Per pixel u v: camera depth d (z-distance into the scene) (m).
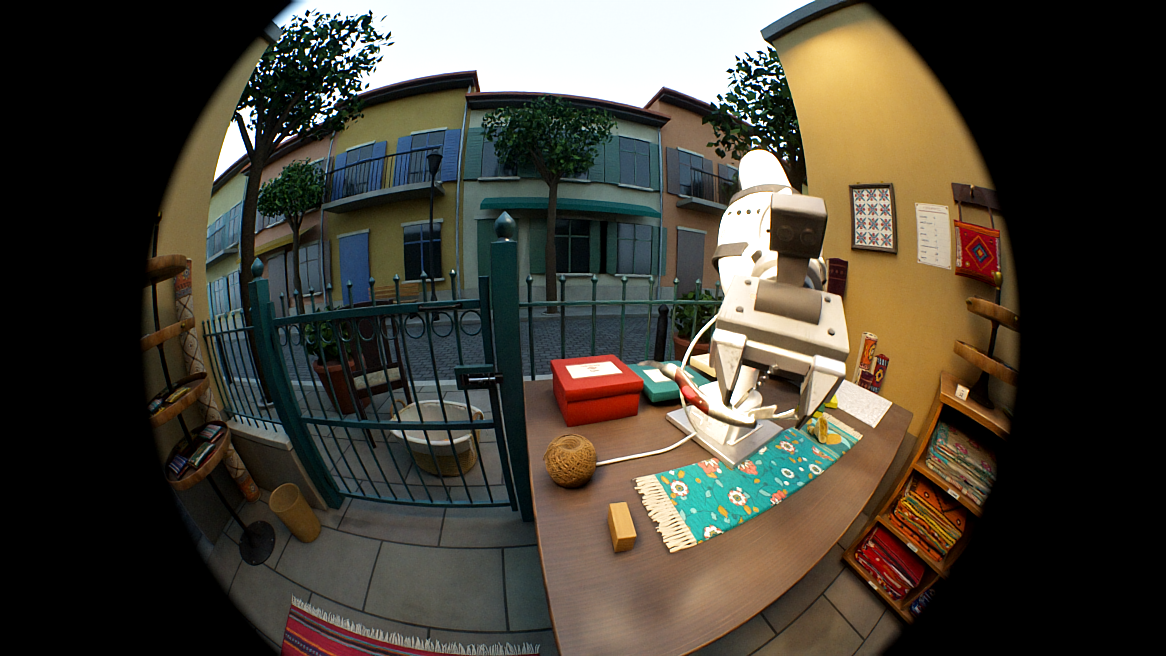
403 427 0.781
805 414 0.106
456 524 0.924
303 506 0.545
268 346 0.534
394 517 0.862
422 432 1.412
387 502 0.844
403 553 0.691
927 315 0.429
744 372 0.424
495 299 0.725
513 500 0.974
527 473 0.917
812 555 0.167
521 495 0.944
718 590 0.174
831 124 0.676
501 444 0.884
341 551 0.553
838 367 0.108
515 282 0.726
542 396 0.661
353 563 0.530
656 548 0.251
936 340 0.379
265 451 0.553
